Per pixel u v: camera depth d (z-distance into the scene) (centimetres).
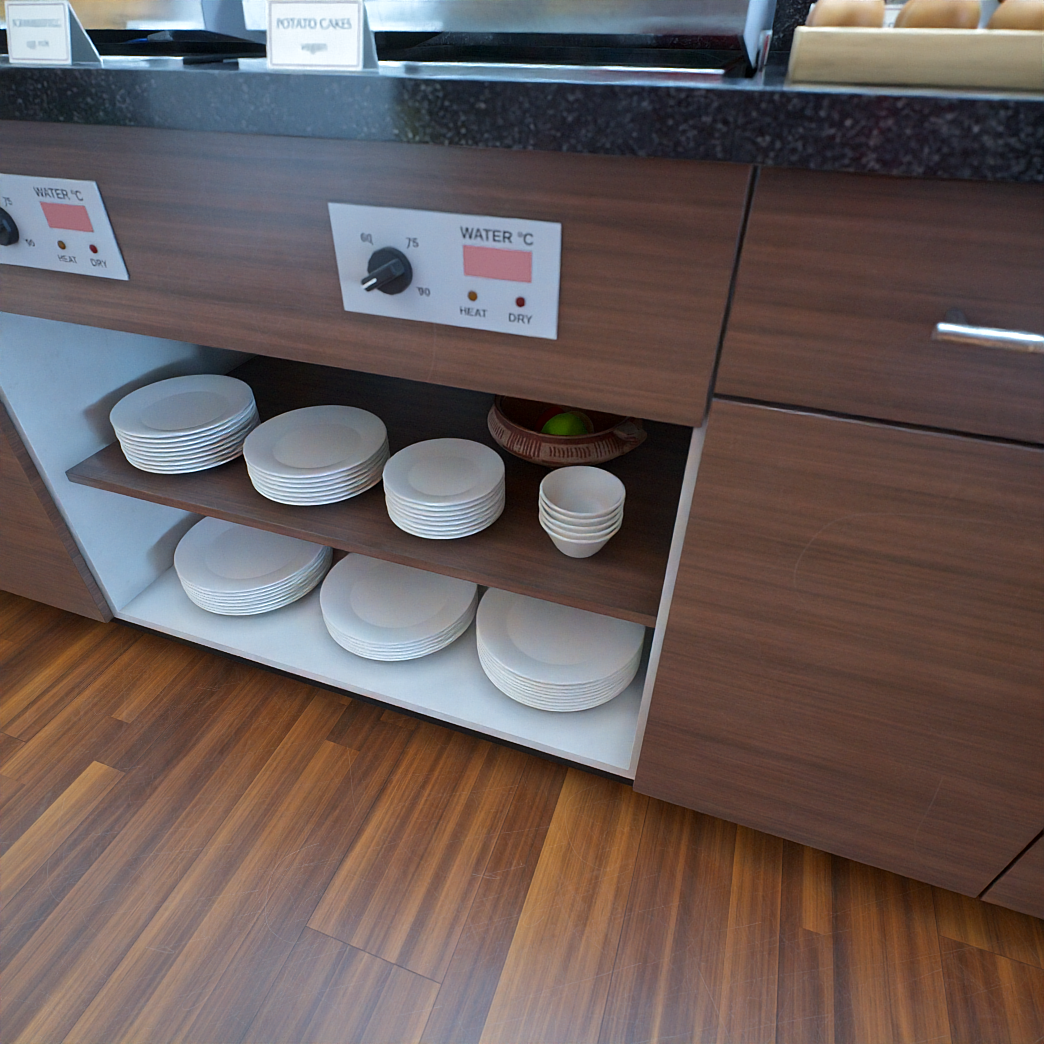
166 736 106.7
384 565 115.8
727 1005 77.9
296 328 62.6
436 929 84.3
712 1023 76.5
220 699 112.6
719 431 54.2
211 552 116.0
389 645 100.1
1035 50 37.2
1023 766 63.8
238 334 65.4
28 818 95.5
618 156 42.4
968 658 58.8
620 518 79.9
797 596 61.1
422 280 55.0
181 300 65.3
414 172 50.3
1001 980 79.9
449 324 56.5
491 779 101.1
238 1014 76.9
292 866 90.5
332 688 113.1
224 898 87.1
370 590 110.8
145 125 52.2
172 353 112.2
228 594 106.6
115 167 58.9
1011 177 36.3
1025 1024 76.4
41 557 106.4
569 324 53.2
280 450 93.1
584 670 93.6
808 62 40.6
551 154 46.3
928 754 67.0
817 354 48.1
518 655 96.2
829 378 48.8
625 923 85.0
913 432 49.0
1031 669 57.3
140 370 106.8
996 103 34.8
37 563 108.0
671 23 45.4
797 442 52.5
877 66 39.7
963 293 42.8
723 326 51.2
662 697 75.5
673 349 51.5
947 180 39.8
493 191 49.1
